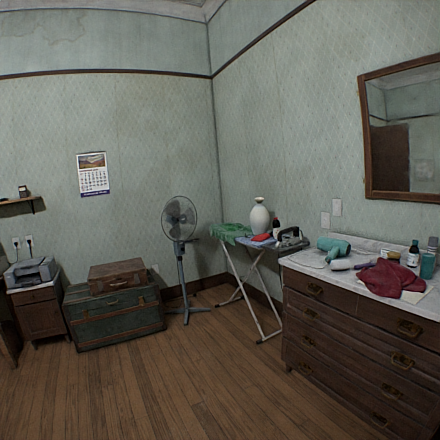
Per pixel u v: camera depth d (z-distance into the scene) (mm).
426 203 979
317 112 1487
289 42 1528
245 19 1882
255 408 1221
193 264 2858
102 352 1791
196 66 2529
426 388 633
